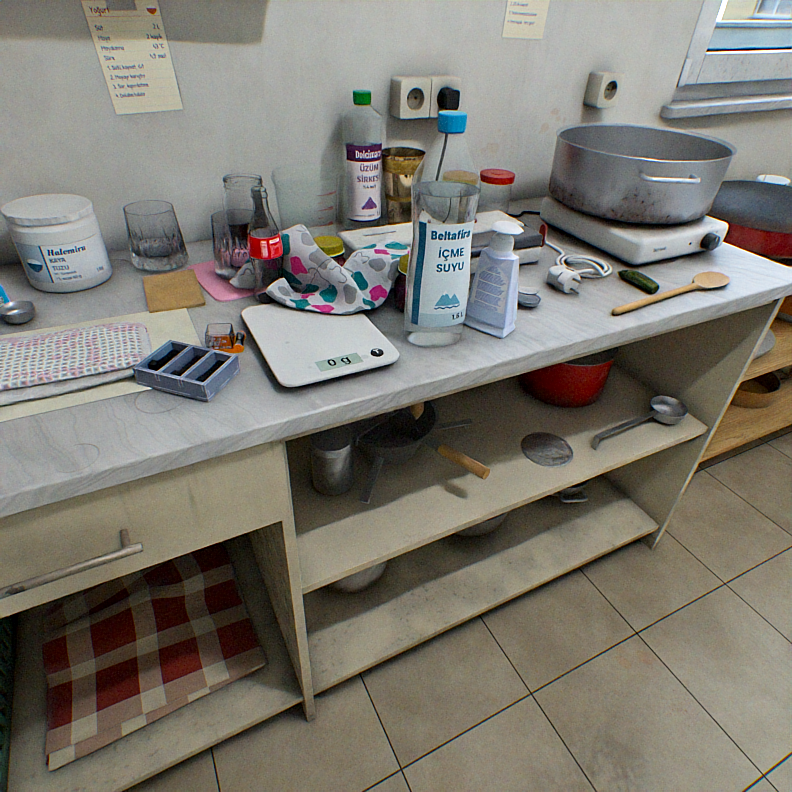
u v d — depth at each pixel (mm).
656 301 930
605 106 1286
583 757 1146
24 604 632
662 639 1363
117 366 686
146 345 737
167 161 972
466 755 1138
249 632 1207
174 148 966
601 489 1627
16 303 803
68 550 618
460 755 1138
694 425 1313
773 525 1678
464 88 1150
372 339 765
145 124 927
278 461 690
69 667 1097
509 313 801
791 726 1218
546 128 1297
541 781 1108
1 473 557
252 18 915
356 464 1156
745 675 1302
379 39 1022
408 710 1202
